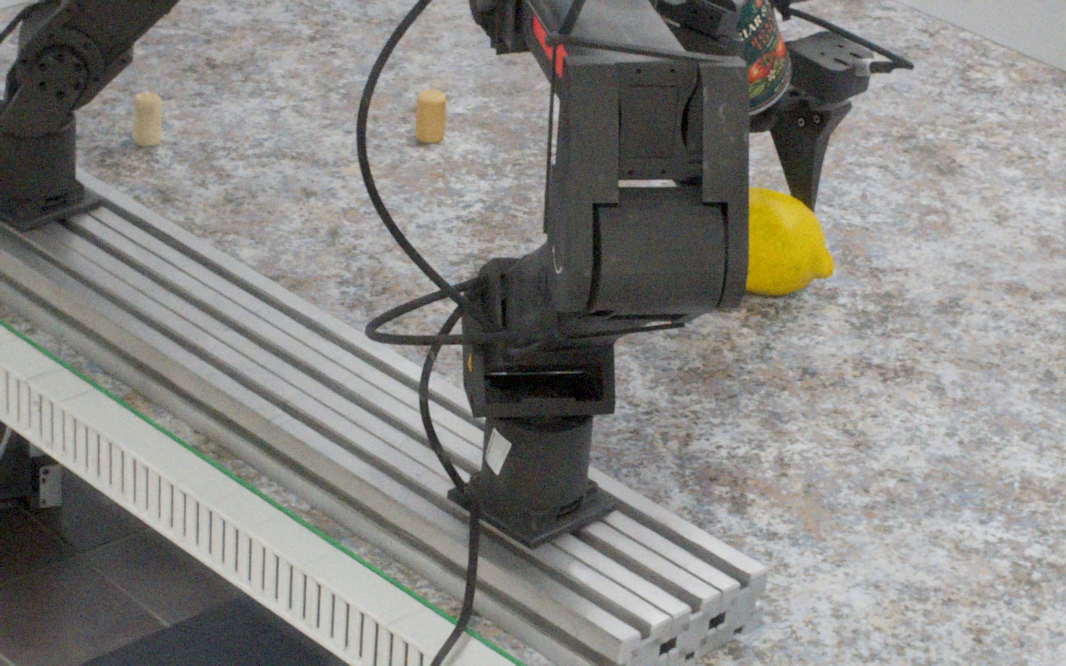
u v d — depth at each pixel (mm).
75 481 3419
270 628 2774
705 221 1307
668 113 1316
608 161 1293
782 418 1816
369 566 1628
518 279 1502
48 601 3185
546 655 1554
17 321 1849
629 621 1532
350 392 1722
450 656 1556
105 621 3161
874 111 2275
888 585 1650
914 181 2160
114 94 2187
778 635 1594
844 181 2149
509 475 1581
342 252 1975
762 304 1956
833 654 1581
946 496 1745
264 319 1794
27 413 1804
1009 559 1685
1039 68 2390
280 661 2726
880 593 1641
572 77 1288
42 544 3289
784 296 1969
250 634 2762
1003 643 1604
